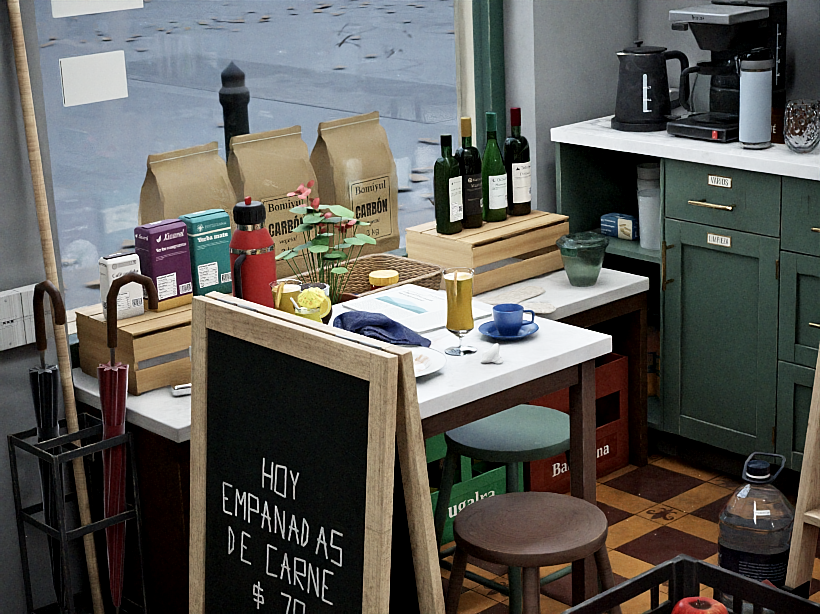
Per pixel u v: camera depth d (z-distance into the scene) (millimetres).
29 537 3780
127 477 3691
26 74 3512
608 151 4794
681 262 4414
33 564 3801
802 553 3567
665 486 4471
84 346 3839
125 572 3797
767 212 4161
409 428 2699
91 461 3783
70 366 3770
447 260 4390
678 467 4597
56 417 3599
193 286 3878
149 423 3566
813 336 4148
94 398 3726
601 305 4363
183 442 3511
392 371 2640
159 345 3700
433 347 3327
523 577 3051
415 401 2688
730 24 4232
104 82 3863
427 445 4064
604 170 4797
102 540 3847
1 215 3582
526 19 4601
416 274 4263
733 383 4376
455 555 3194
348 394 2725
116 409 3582
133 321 3737
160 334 3696
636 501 4382
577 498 3262
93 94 3848
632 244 4620
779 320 4207
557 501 3252
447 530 4167
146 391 3724
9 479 3716
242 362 2939
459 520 3183
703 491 4427
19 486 3737
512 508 3228
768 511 3640
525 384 3257
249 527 2982
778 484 4416
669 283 4456
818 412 3512
